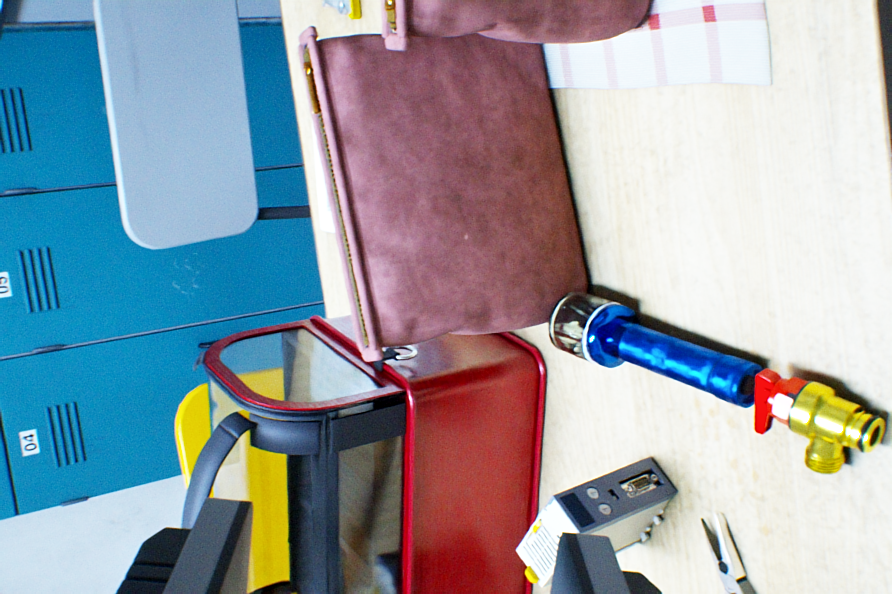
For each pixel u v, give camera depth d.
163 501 2.606
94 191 2.028
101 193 2.035
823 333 0.583
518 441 0.821
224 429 0.728
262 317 2.210
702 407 0.673
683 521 0.707
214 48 1.483
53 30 1.757
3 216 1.943
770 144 0.592
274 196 2.221
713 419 0.667
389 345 0.681
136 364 2.073
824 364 0.586
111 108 1.419
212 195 1.509
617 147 0.700
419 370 0.776
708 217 0.641
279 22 1.959
